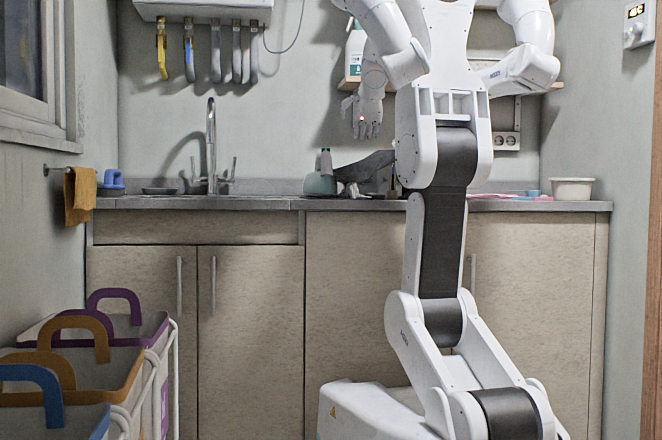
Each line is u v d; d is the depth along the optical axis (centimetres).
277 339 186.3
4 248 120.3
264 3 204.0
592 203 193.3
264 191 231.3
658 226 171.5
